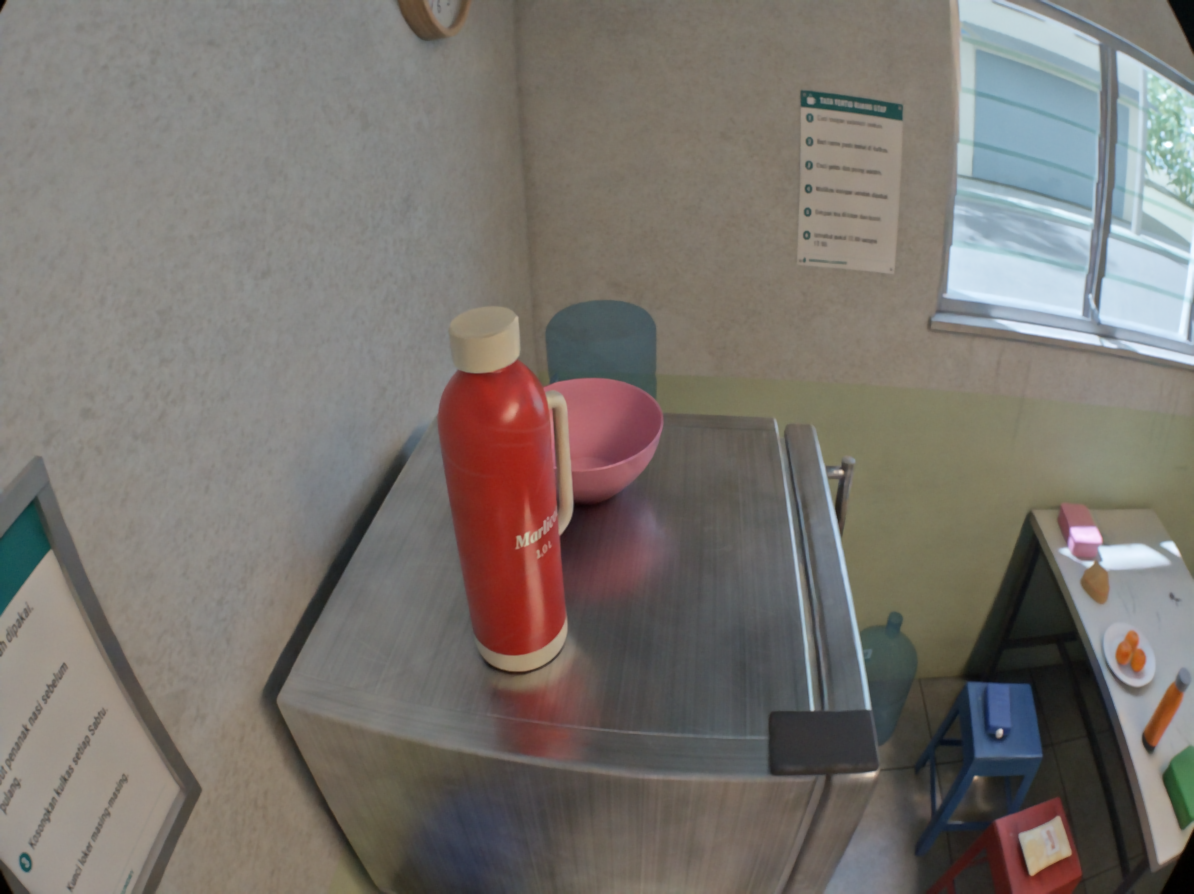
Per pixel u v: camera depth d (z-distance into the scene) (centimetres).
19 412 30.6
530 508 53.1
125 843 37.2
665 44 146.8
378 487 94.4
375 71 83.0
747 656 60.1
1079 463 172.6
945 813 155.6
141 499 45.5
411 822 62.5
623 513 79.1
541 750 53.2
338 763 59.7
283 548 69.2
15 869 22.8
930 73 134.9
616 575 70.6
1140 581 143.9
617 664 60.7
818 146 151.0
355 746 57.2
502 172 149.1
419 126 100.6
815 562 70.3
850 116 145.5
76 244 35.4
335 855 75.8
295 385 71.3
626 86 153.5
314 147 70.3
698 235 168.2
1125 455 166.6
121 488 42.9
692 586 68.4
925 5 126.6
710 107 152.3
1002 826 125.0
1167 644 120.7
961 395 172.8
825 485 81.5
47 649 32.3
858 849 173.3
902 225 155.4
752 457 86.8
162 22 39.8
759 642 61.3
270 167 61.9
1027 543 190.2
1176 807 79.1
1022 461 177.4
